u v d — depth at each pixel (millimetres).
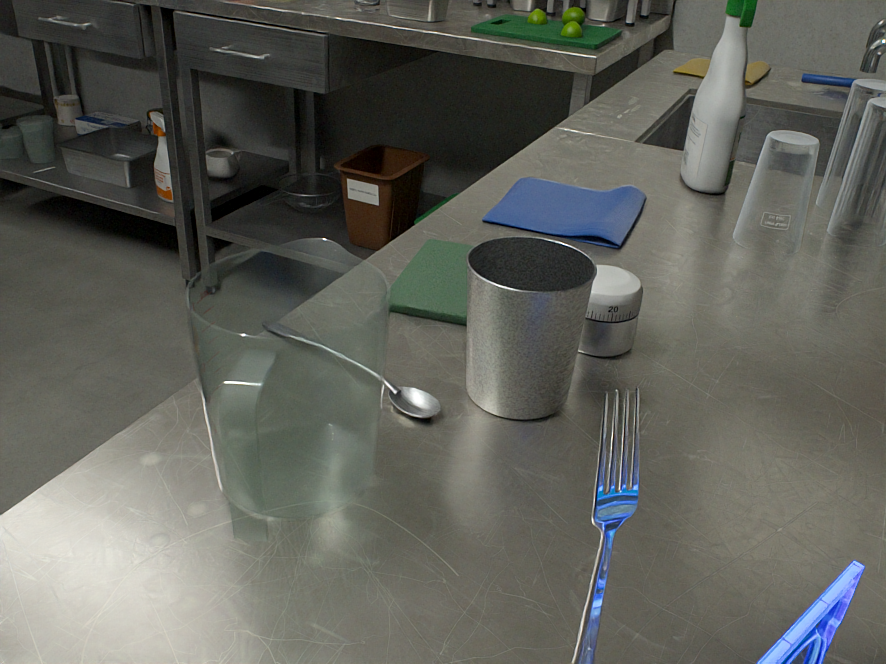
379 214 2335
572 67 1776
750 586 479
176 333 2418
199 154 2405
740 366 690
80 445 1957
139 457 550
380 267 816
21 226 3005
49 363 2248
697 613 460
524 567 483
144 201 2645
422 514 517
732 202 1027
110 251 2865
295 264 2853
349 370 654
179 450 558
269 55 2081
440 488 539
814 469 576
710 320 757
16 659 412
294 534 496
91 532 489
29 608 439
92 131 3134
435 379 649
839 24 2131
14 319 2438
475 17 2078
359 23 1955
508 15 2058
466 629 442
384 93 2803
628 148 1197
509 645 435
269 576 467
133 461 546
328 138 2982
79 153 2751
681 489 550
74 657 415
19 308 2495
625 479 332
